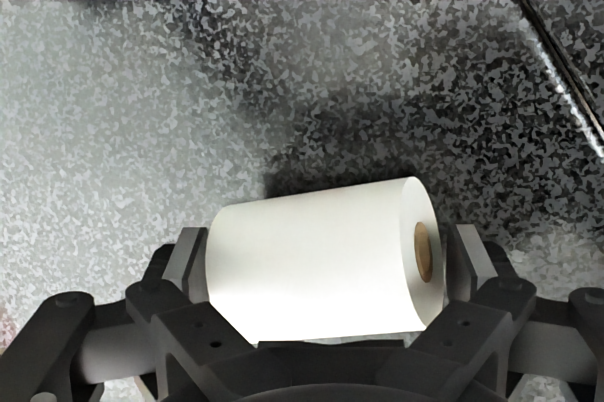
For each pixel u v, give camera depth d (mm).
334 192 224
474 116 226
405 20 223
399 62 227
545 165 224
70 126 273
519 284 186
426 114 230
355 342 170
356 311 212
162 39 250
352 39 230
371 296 208
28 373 158
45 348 166
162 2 245
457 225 227
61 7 258
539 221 230
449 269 229
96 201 280
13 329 315
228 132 253
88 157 275
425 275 220
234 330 162
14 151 284
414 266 212
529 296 184
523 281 191
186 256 210
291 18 233
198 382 152
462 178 233
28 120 278
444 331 160
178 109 256
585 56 210
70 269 295
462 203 236
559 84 216
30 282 304
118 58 257
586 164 220
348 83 235
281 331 226
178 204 269
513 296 184
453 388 144
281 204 228
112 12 252
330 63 234
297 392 106
